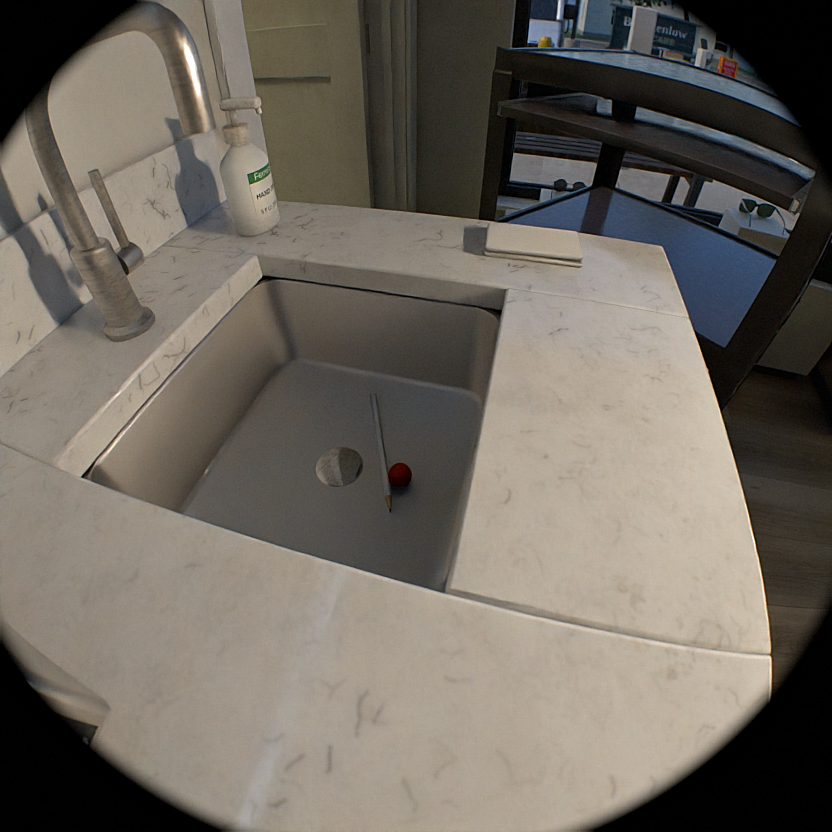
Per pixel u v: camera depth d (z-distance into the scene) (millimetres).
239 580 213
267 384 536
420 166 1611
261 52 1277
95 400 306
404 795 149
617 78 603
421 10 1222
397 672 183
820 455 1308
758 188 493
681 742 154
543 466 262
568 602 204
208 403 428
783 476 1258
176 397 380
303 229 504
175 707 169
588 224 1038
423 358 507
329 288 471
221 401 450
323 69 1272
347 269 445
